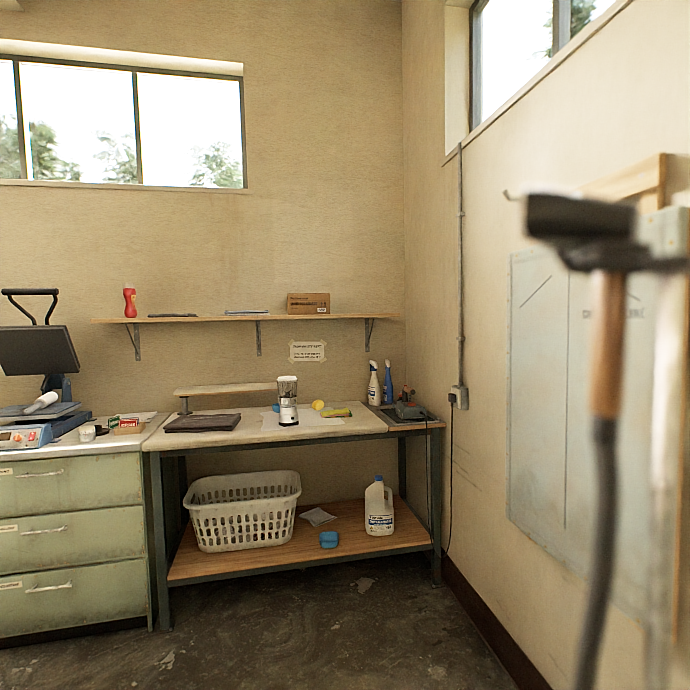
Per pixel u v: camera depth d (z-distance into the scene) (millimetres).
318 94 2398
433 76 2056
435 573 2097
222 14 2264
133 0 2171
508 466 1435
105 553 1759
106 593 1771
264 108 2342
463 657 1660
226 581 2181
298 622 1873
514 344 1374
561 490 1177
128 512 1767
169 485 2240
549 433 1219
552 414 1203
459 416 1913
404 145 2502
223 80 2404
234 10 2275
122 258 2244
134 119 2321
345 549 2011
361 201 2493
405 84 2447
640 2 941
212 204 2320
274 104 2352
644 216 892
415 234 2377
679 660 907
